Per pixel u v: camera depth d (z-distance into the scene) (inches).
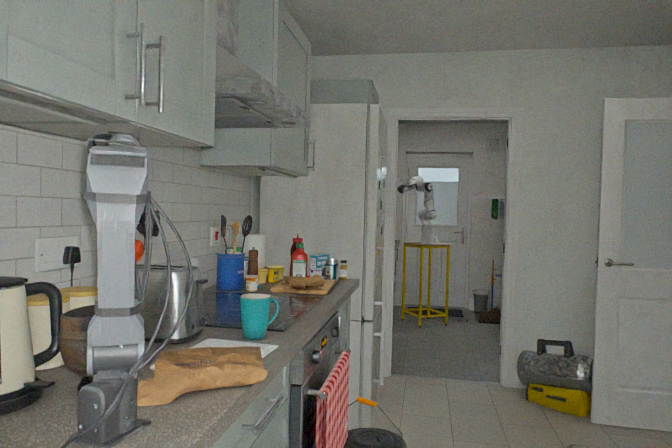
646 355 118.25
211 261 89.71
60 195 52.20
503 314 147.26
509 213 145.32
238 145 82.75
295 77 93.92
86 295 47.05
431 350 183.14
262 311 53.86
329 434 60.67
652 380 118.08
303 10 119.51
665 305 117.19
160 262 72.39
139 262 67.05
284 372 55.93
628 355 119.07
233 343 51.84
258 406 47.85
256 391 41.26
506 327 145.83
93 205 28.29
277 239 109.28
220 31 68.64
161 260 72.64
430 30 130.40
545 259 143.82
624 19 119.91
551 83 142.55
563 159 142.40
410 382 147.91
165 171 73.00
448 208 267.85
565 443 110.65
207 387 38.32
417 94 149.29
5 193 45.37
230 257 85.44
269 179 109.32
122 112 40.71
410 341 195.22
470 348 187.27
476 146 260.44
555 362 129.30
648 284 117.79
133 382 31.24
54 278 51.71
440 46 142.64
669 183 116.95
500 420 122.16
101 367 30.32
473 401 134.14
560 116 142.30
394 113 150.05
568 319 143.05
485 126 259.43
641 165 118.13
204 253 86.76
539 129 143.38
